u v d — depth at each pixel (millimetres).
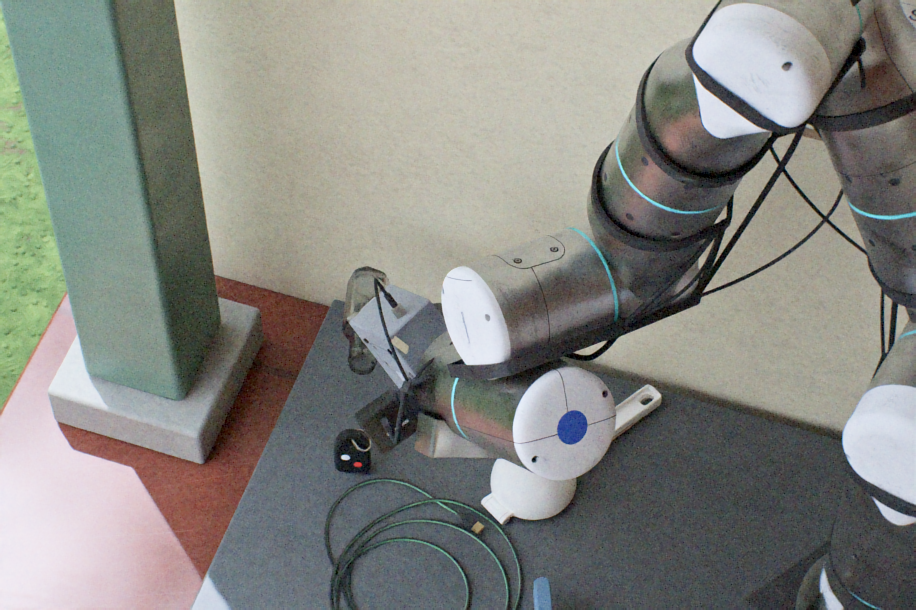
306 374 2512
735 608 2354
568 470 2045
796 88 1720
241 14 2266
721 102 1770
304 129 2377
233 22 2279
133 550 2437
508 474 2395
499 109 2251
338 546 2394
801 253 2273
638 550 2391
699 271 2012
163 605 2401
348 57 2264
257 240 2560
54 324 2598
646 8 2076
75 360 2499
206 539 2444
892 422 1929
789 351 2403
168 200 2247
